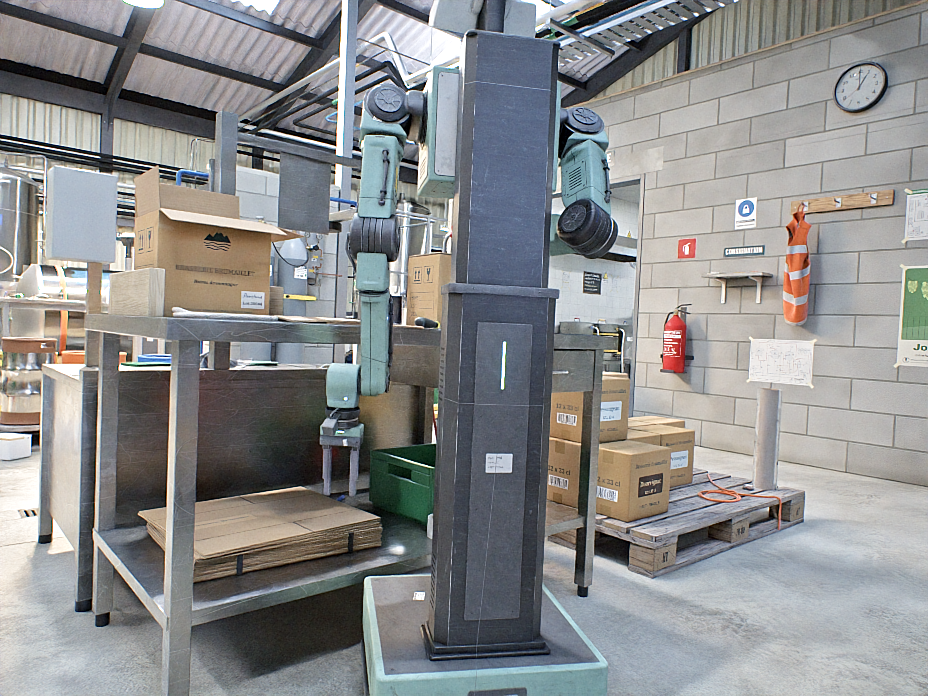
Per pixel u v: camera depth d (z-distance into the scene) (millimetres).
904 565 2409
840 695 1493
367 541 1606
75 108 9602
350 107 5638
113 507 1666
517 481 1114
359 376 1280
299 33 9401
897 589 2166
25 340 3705
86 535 1741
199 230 1490
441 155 1195
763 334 4539
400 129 1232
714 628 1812
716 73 4832
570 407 2512
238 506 1700
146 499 1872
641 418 3318
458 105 1145
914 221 3865
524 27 1335
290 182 2091
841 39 4183
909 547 2631
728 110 4757
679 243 5043
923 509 3267
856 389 4089
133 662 1503
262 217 4973
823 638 1780
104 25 8737
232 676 1462
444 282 2065
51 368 2099
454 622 1104
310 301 5464
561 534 2463
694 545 2467
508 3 1285
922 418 3821
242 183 5041
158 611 1232
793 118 4405
